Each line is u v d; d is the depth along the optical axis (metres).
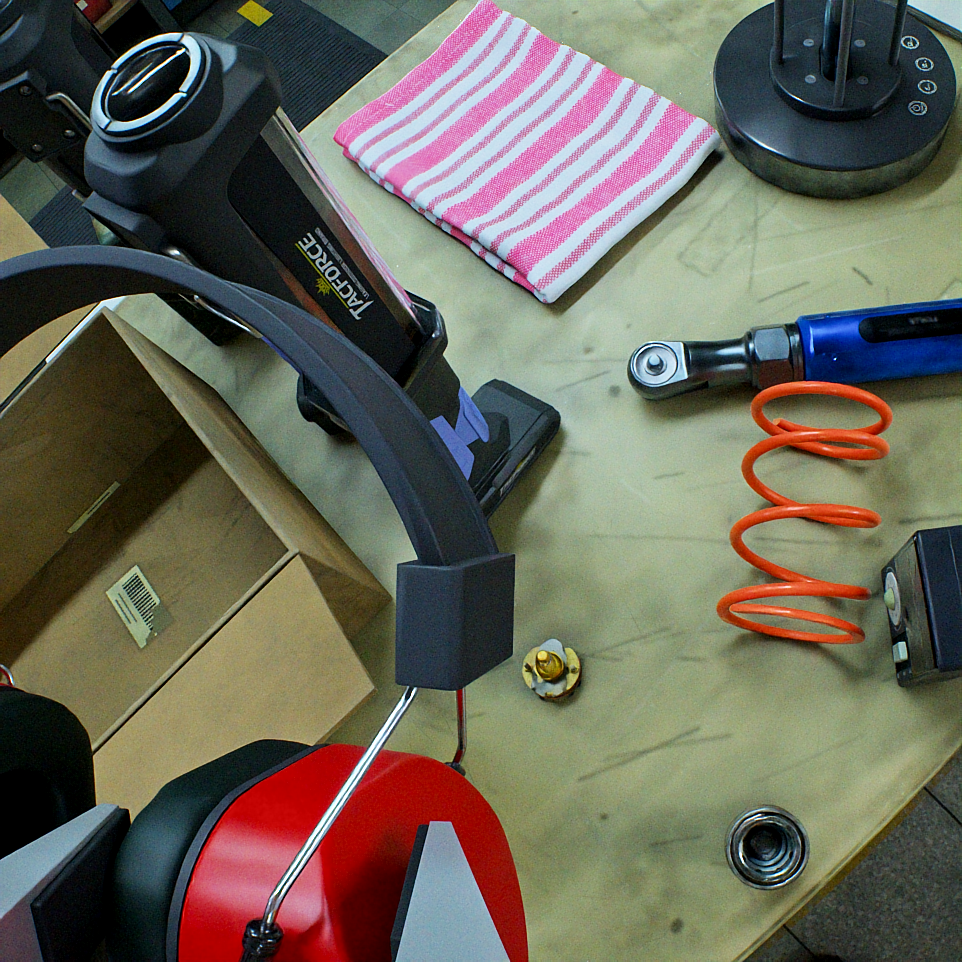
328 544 0.480
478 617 0.136
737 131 0.520
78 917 0.121
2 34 0.244
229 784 0.145
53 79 0.261
